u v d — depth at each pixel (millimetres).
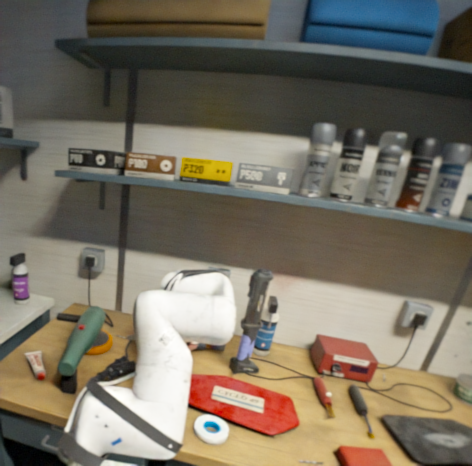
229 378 983
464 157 784
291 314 1210
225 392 916
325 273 1122
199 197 1145
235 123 1027
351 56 698
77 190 1257
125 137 1134
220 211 1144
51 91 1141
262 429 794
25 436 900
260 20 754
